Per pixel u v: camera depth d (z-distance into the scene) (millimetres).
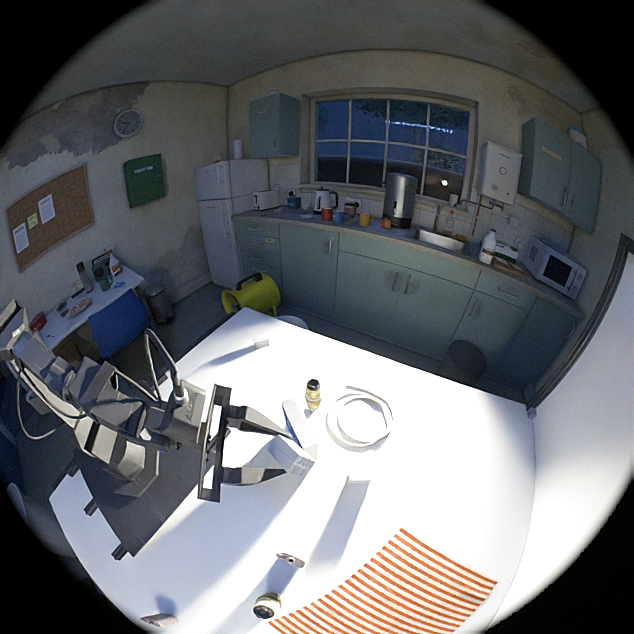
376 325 1736
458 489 326
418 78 871
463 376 1149
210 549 227
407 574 184
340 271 1641
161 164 1378
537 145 560
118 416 163
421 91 965
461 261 1106
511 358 1205
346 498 351
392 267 1411
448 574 153
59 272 919
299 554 226
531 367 1119
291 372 631
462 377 1156
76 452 266
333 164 6898
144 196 1386
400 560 217
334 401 550
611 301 161
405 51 720
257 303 1773
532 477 270
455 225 1468
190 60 713
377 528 289
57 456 558
